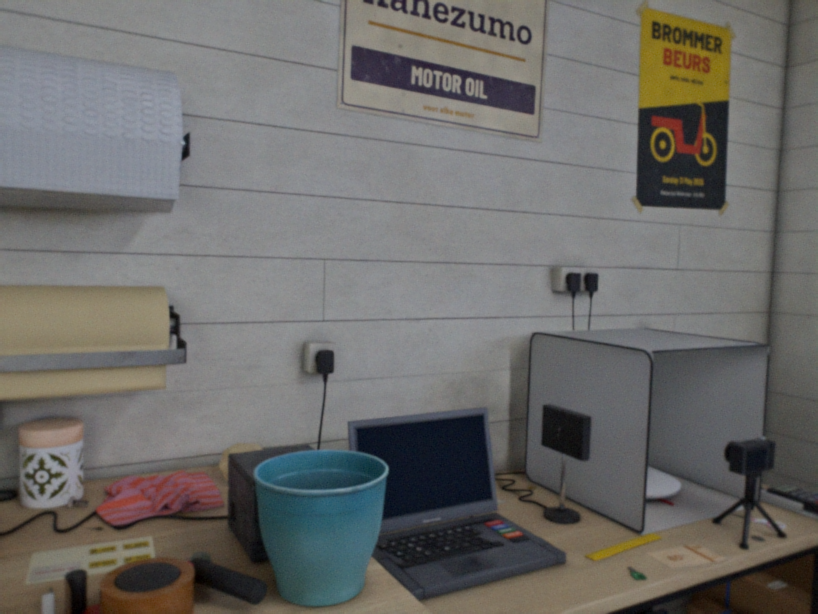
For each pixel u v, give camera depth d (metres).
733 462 1.386
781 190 2.321
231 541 1.041
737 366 1.643
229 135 1.392
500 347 1.784
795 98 2.275
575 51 1.834
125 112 1.045
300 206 1.479
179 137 1.086
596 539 1.376
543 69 1.782
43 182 0.998
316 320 1.519
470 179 1.696
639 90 1.964
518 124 1.755
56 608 0.830
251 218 1.428
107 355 1.126
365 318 1.580
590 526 1.445
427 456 1.387
